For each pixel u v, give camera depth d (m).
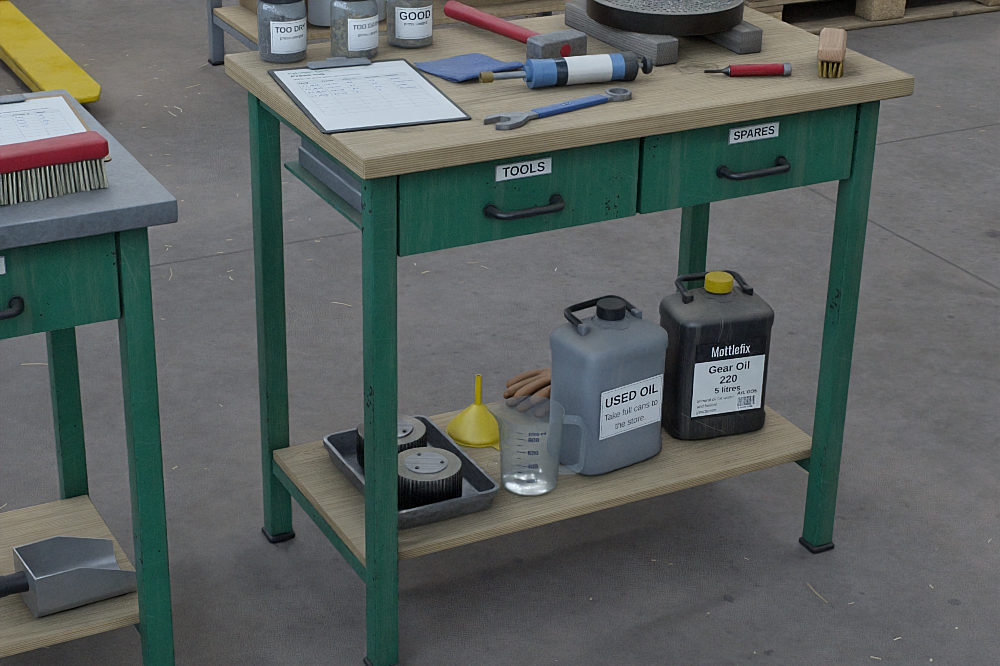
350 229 4.674
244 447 3.618
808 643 3.044
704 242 3.495
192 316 4.174
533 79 2.806
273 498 3.262
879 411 3.812
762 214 4.826
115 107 5.531
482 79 2.790
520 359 4.004
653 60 2.947
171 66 5.922
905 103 5.719
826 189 5.007
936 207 4.898
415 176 2.623
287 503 3.280
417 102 2.741
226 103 5.587
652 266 4.492
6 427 3.674
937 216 4.838
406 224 2.646
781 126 2.897
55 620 2.728
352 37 2.924
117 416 3.726
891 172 5.141
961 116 5.611
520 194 2.718
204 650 2.993
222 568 3.217
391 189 2.608
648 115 2.720
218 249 4.537
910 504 3.466
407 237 2.655
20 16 6.110
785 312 4.258
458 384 3.888
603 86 2.845
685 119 2.750
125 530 3.326
